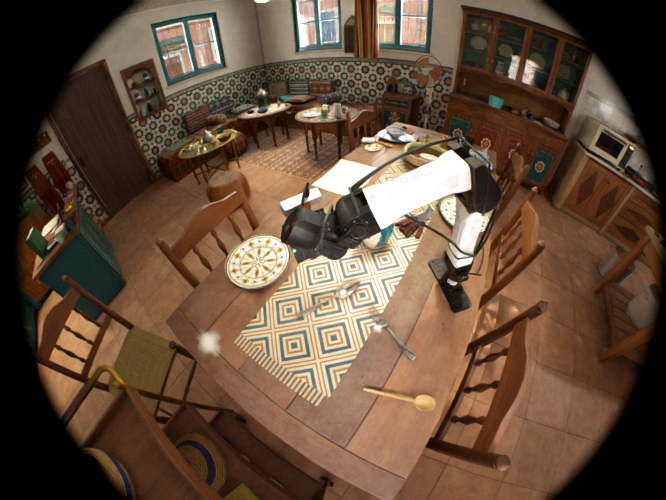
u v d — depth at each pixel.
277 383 0.509
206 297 0.676
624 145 1.041
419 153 1.204
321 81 3.203
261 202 2.208
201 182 2.628
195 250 0.752
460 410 0.972
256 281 0.692
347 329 0.601
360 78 2.953
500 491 0.602
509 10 1.182
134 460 0.276
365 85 3.008
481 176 0.310
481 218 0.415
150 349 0.813
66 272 0.998
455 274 0.566
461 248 0.493
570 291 1.351
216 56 4.291
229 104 3.304
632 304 0.881
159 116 2.423
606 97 1.095
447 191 0.352
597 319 1.130
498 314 1.325
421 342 0.565
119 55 1.379
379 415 0.451
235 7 2.232
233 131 2.450
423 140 1.394
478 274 0.612
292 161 2.735
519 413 0.879
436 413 0.439
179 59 3.523
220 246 0.856
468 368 0.620
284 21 2.605
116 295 1.505
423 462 0.813
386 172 1.102
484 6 1.310
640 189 1.066
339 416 0.455
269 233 0.853
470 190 0.365
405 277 0.703
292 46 2.965
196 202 2.326
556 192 2.090
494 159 1.262
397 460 0.374
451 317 0.603
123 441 0.300
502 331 0.547
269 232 0.857
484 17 1.361
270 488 0.464
